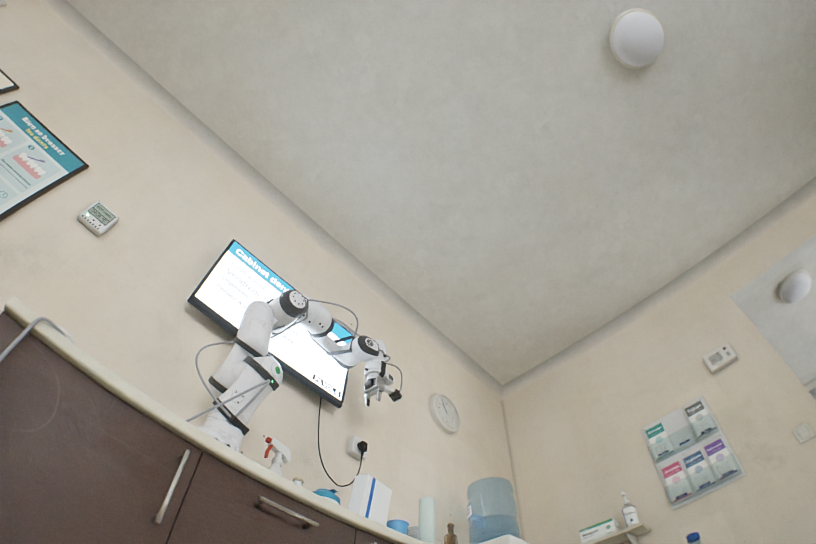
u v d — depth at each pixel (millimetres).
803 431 1384
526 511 2272
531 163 2105
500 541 1415
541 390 2847
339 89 1927
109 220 1288
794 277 2355
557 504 2159
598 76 1814
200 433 740
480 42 1770
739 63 1670
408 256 2467
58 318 993
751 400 1686
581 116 1939
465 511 1935
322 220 2351
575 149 2043
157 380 1159
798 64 1608
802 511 1202
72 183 1255
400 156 2121
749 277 2087
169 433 706
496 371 2995
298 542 769
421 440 2031
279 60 1843
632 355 2451
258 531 721
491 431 2658
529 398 2881
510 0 1646
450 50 1800
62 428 550
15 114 1142
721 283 2229
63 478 507
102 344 1071
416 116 1996
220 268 1555
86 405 606
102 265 1208
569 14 1657
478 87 1896
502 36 1746
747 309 2592
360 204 2287
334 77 1893
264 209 2155
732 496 1483
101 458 576
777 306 2565
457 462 2149
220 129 2048
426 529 1086
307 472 1399
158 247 1449
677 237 2297
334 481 1408
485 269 2497
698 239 2294
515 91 1895
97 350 1048
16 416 497
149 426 682
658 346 2339
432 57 1824
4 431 469
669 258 2386
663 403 2079
